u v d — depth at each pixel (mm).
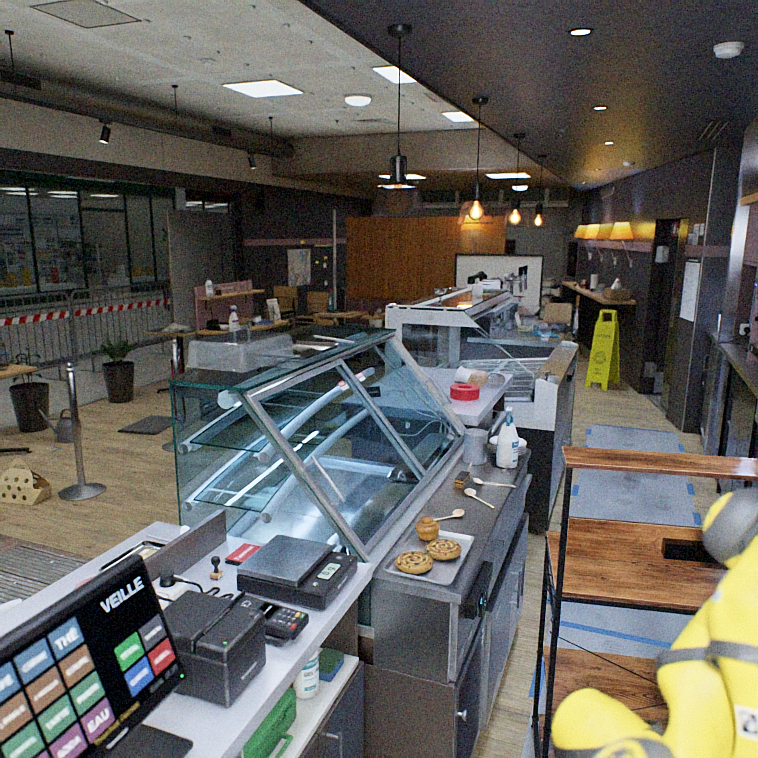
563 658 2307
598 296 8462
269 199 10232
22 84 5570
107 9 4281
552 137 5084
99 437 5917
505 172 9676
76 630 1008
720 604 642
